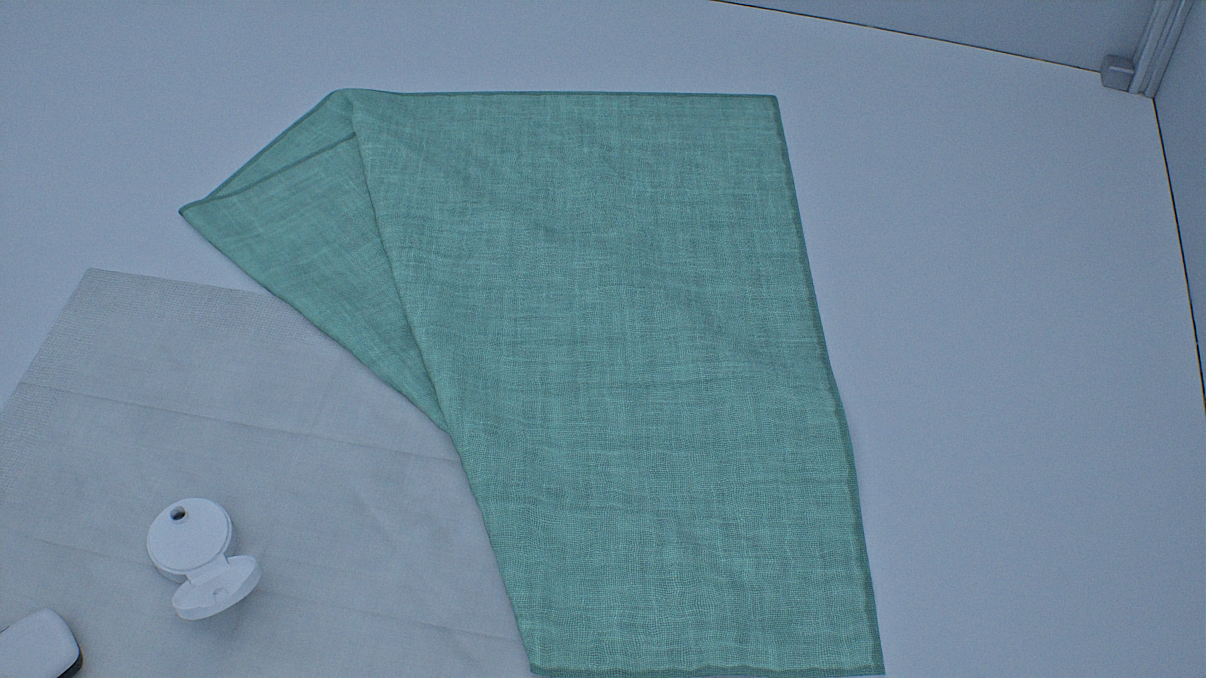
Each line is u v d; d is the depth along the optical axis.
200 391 0.555
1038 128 0.713
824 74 0.743
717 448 0.536
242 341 0.578
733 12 0.789
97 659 0.456
